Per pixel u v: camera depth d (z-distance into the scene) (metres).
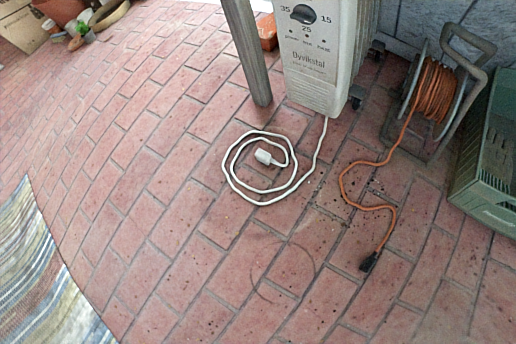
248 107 0.782
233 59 0.878
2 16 1.316
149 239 0.676
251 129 0.753
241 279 0.595
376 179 0.627
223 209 0.672
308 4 0.358
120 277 0.644
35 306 0.639
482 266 0.468
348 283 0.544
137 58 1.007
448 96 0.443
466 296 0.450
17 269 0.712
